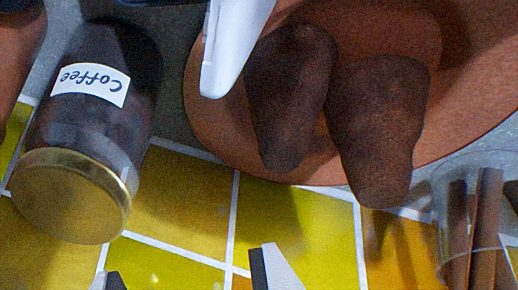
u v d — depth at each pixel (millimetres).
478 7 288
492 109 329
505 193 380
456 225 375
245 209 428
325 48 323
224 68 197
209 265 395
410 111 313
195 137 445
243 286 387
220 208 426
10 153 437
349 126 322
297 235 418
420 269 412
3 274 372
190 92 381
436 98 339
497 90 320
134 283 378
